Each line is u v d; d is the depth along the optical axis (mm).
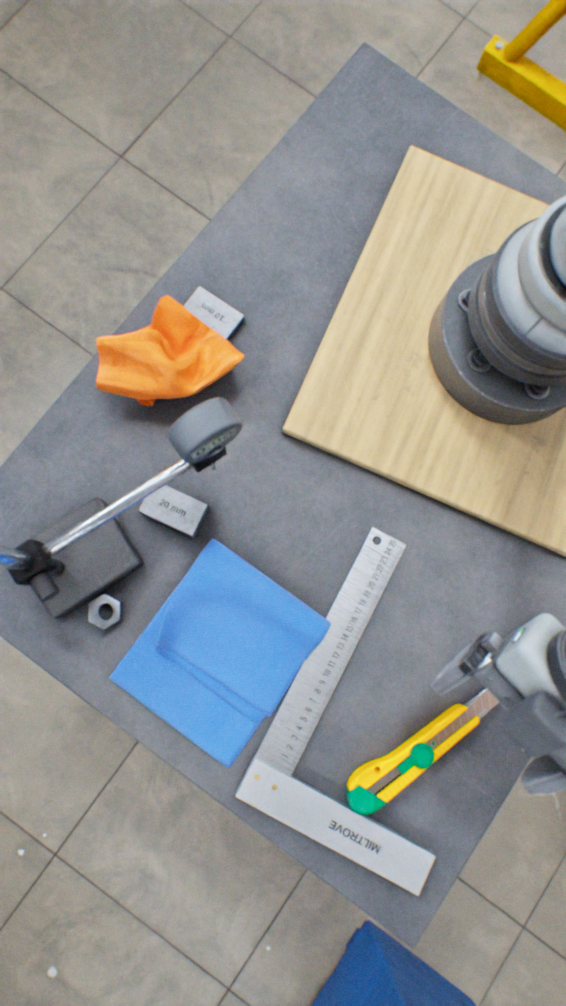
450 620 595
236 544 592
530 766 464
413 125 675
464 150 675
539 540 599
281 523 598
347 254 646
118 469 595
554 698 384
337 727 573
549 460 611
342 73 678
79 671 564
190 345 607
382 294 625
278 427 612
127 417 603
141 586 580
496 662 409
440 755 560
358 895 552
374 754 572
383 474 603
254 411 613
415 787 570
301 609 570
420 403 611
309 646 570
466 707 568
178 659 568
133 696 562
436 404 612
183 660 568
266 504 600
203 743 560
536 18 1503
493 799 573
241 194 648
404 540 604
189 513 573
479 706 572
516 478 606
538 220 460
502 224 647
